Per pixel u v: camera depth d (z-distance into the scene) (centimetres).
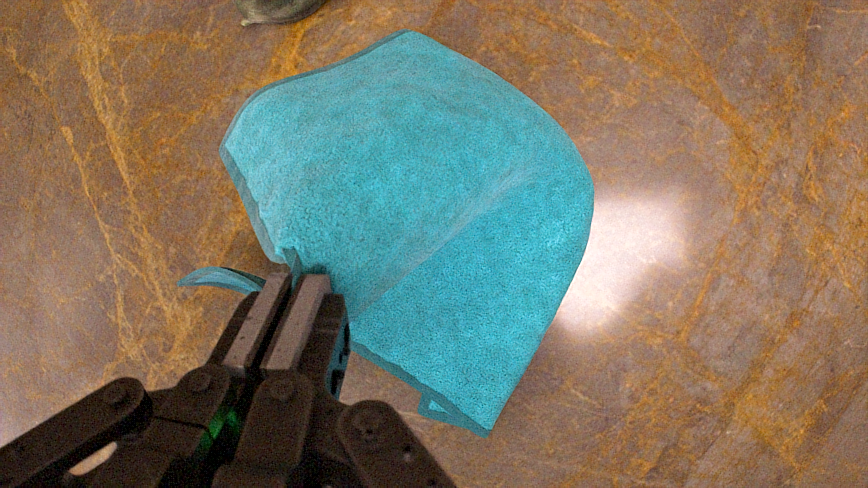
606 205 22.2
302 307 11.3
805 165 20.8
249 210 16.2
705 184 21.5
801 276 21.5
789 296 21.7
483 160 17.2
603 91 21.5
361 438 8.0
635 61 21.2
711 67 20.8
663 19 20.7
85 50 24.0
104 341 26.1
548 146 19.2
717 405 22.8
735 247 21.7
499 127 17.8
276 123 17.3
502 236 21.8
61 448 7.4
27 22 24.2
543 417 23.8
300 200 14.1
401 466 7.5
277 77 23.0
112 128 24.3
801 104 20.4
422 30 22.0
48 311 26.4
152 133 24.1
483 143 17.3
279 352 10.0
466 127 17.1
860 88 19.8
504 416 24.0
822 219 21.0
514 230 21.7
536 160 19.2
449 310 23.2
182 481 7.3
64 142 24.8
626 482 23.8
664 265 22.2
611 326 22.8
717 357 22.5
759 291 21.8
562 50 21.5
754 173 21.2
